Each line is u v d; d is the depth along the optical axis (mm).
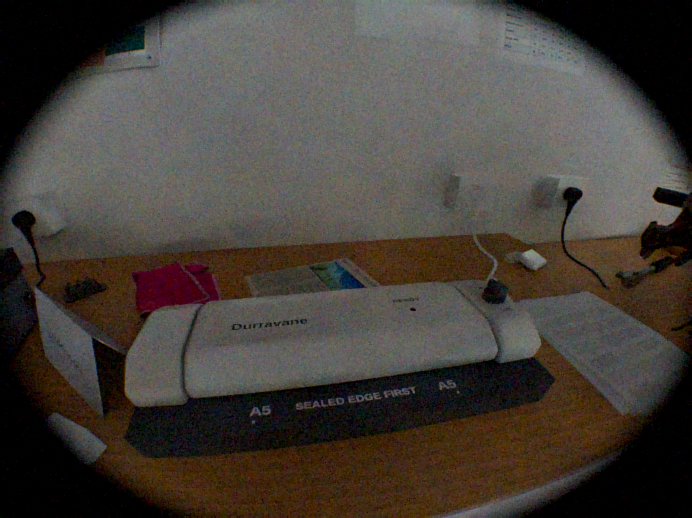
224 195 544
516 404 257
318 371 232
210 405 222
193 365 222
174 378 215
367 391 239
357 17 417
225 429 203
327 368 234
